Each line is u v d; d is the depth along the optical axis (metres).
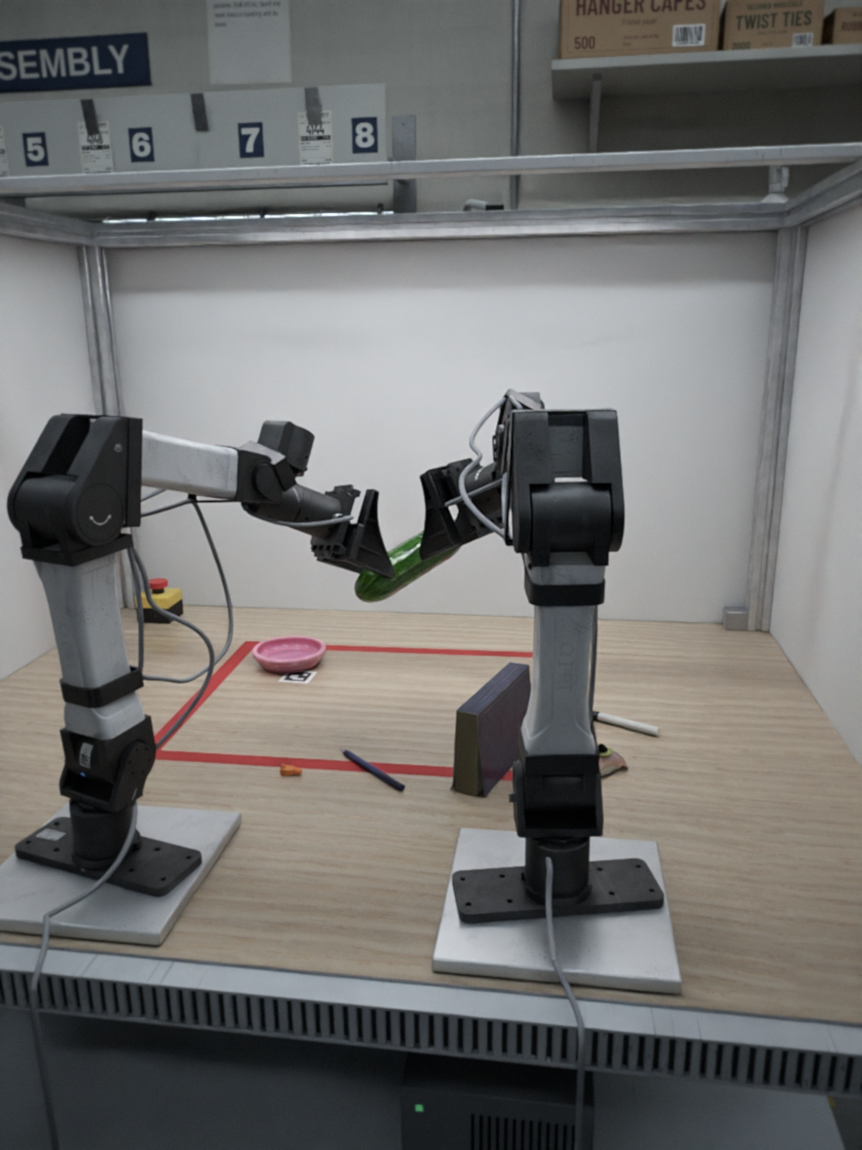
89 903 0.858
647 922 0.821
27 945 0.826
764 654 1.534
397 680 1.439
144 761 0.907
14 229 1.394
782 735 1.229
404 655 1.550
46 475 0.833
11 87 2.317
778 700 1.344
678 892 0.889
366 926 0.844
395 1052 1.287
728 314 1.548
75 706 0.877
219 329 1.687
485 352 1.626
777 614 1.592
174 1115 1.188
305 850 0.969
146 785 1.113
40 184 1.236
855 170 1.101
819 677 1.327
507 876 0.877
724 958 0.795
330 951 0.810
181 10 2.214
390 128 2.219
